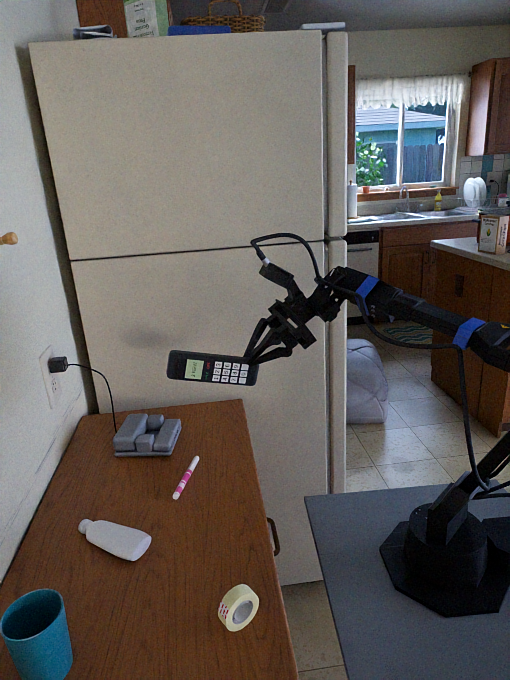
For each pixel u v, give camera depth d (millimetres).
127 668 594
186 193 1156
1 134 912
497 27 4074
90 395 1363
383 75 4100
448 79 4169
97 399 1309
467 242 2719
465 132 4334
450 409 2736
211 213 1178
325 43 1094
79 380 1269
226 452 1039
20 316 918
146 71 1061
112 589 711
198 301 1248
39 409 968
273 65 1085
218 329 1280
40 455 950
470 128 4268
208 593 693
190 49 1056
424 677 650
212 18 1285
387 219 4372
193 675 581
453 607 738
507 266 2162
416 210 4411
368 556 856
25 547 805
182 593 696
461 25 4005
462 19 3832
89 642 631
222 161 1141
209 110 1101
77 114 1074
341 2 3238
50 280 1113
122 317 1240
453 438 2452
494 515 933
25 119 1051
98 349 1261
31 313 976
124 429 1064
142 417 1113
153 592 701
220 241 1203
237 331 1288
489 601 744
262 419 1387
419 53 4074
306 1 3172
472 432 2493
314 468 1464
